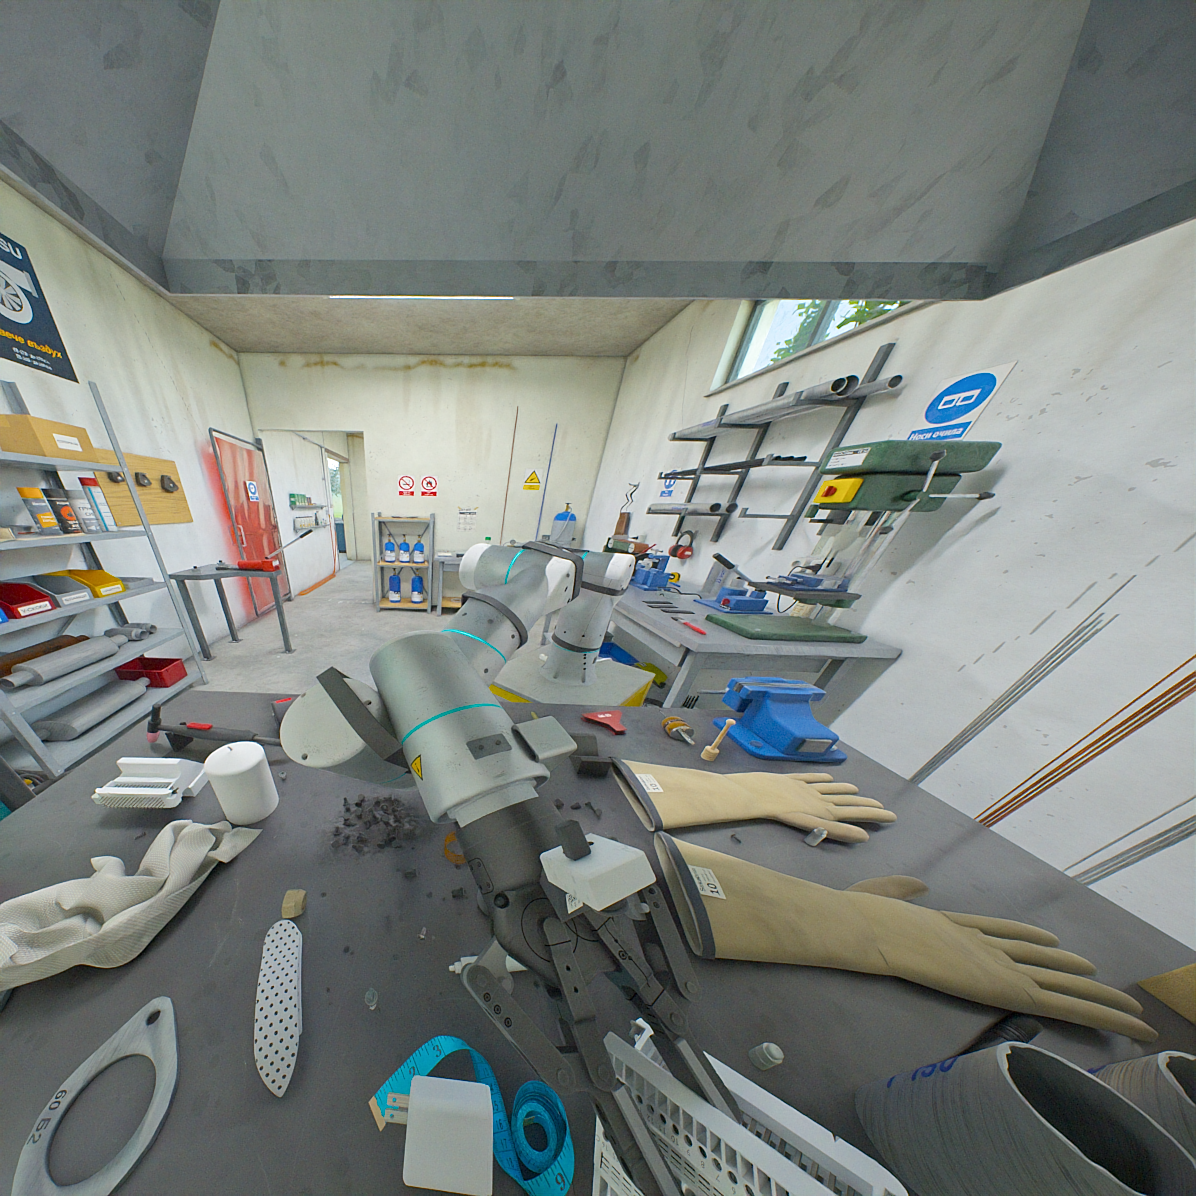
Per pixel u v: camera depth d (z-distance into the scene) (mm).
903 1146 234
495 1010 167
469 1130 232
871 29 226
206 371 2801
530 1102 256
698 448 2140
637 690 962
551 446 3463
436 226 320
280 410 3397
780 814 500
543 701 875
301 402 3356
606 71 244
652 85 248
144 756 612
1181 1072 212
